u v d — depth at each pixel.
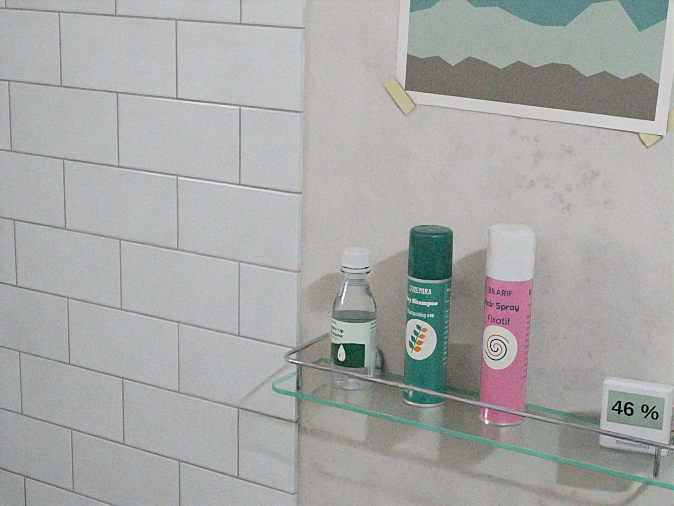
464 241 1.416
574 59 1.303
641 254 1.308
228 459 1.657
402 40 1.406
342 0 1.438
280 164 1.519
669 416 1.246
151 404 1.711
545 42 1.317
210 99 1.556
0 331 1.844
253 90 1.519
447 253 1.342
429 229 1.349
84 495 1.818
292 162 1.509
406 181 1.440
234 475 1.657
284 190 1.523
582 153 1.321
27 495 1.884
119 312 1.709
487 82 1.360
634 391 1.252
